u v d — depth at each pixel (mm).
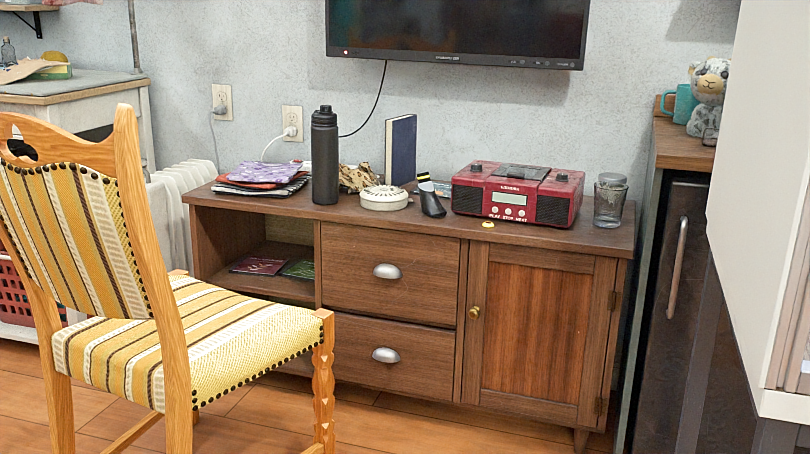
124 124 1073
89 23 2387
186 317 1572
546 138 2052
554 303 1751
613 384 2209
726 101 1239
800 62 744
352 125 2218
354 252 1864
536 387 1837
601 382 1771
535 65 1886
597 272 1687
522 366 1830
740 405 1621
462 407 2106
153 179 2113
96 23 2379
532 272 1743
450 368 1885
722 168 1190
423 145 2169
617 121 1979
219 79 2307
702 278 1559
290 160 2321
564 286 1730
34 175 1166
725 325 1576
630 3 1879
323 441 1733
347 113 2211
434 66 2085
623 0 1881
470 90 2075
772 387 751
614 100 1965
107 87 2164
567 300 1739
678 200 1523
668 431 1693
